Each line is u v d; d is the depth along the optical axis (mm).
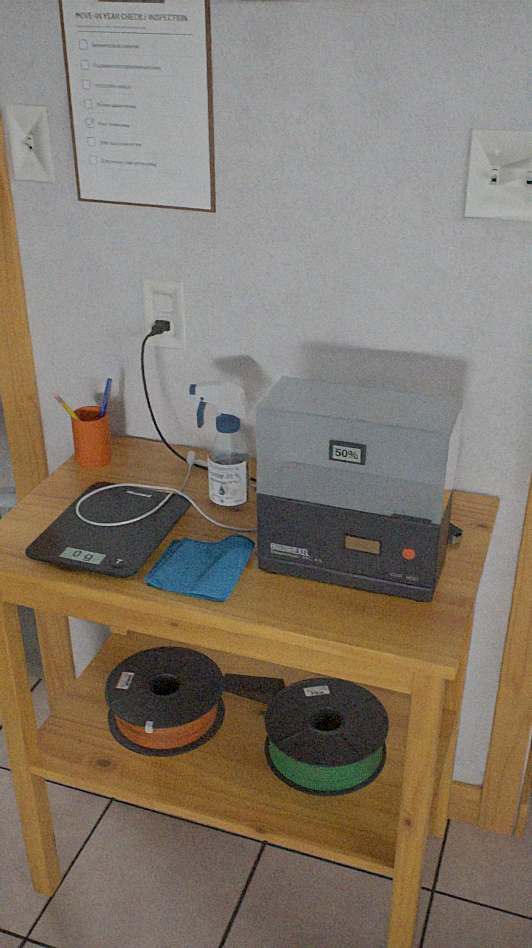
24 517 1417
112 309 1549
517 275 1309
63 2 1330
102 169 1430
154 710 1539
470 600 1238
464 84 1217
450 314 1366
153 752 1541
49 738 1573
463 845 1770
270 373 1509
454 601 1236
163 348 1552
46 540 1330
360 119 1280
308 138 1314
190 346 1534
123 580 1278
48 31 1365
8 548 1345
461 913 1646
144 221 1456
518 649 1580
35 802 1557
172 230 1448
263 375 1514
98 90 1374
